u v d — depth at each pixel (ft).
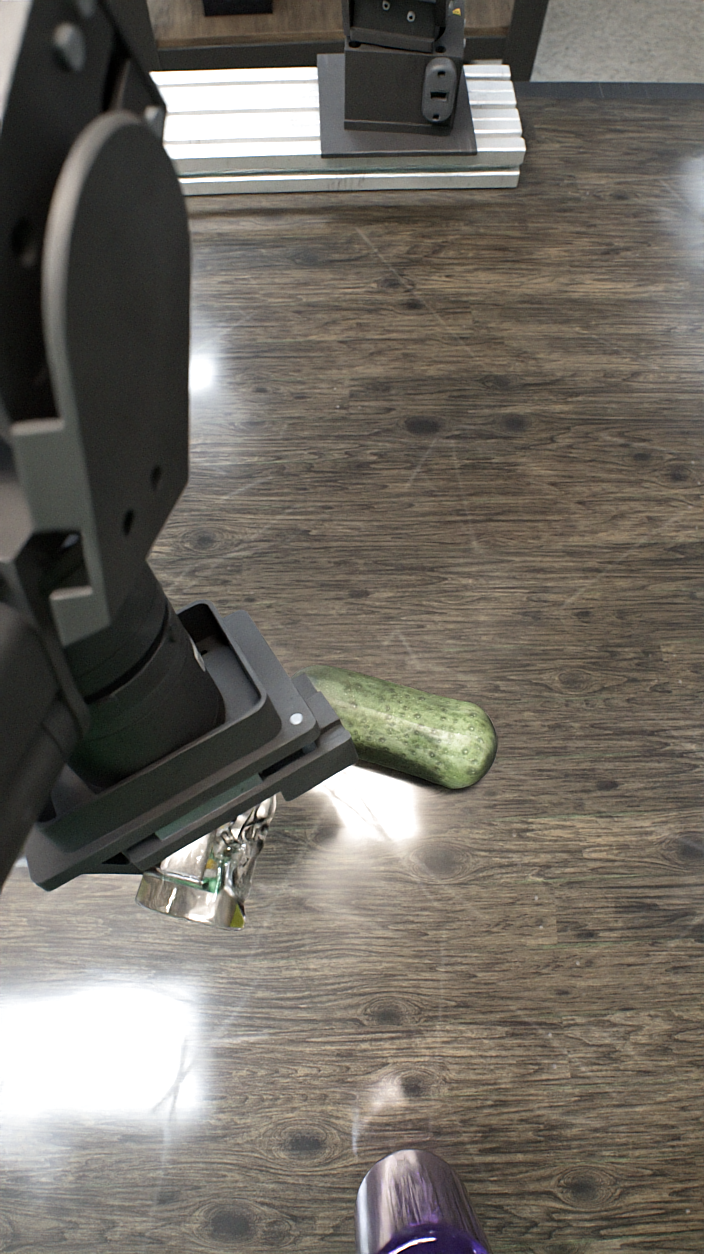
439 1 1.647
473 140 2.007
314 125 2.052
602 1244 1.266
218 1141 1.321
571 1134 1.327
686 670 1.638
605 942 1.443
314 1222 1.278
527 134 2.233
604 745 1.579
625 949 1.438
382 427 1.854
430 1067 1.366
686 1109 1.341
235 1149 1.317
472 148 1.995
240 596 1.694
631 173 2.179
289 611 1.682
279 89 2.106
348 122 1.997
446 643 1.657
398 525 1.759
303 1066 1.366
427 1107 1.343
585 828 1.519
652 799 1.540
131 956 1.430
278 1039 1.381
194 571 1.715
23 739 0.488
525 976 1.421
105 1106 1.339
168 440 0.510
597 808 1.533
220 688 0.856
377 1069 1.365
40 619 0.470
